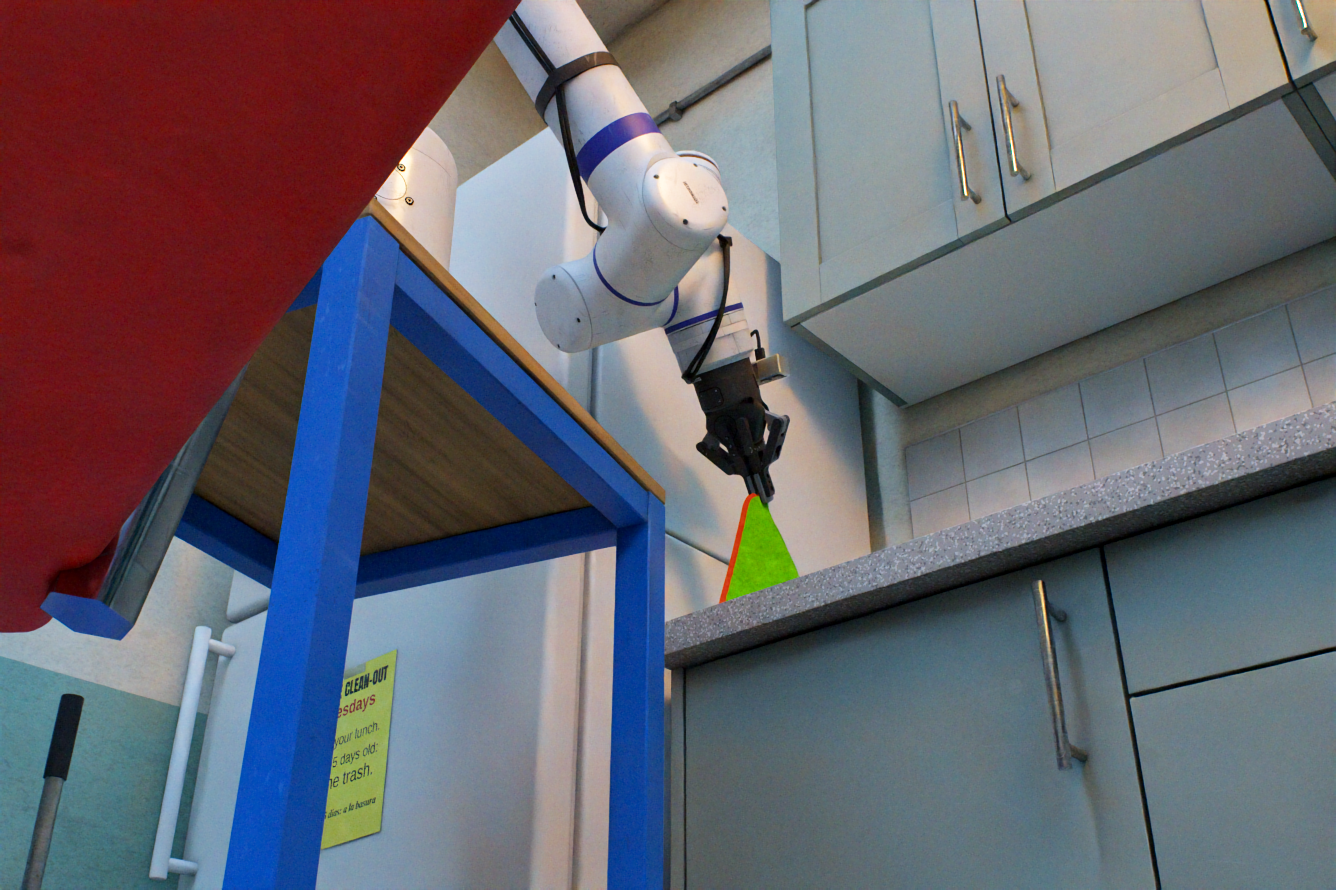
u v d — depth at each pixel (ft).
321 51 0.435
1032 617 4.072
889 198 6.376
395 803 5.045
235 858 2.204
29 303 0.557
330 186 0.494
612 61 4.703
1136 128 5.521
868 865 4.137
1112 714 3.790
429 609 5.363
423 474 3.804
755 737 4.618
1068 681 3.916
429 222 3.825
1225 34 5.394
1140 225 5.862
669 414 5.830
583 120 4.615
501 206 6.160
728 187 8.991
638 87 10.191
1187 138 5.390
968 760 4.039
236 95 0.452
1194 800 3.549
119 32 0.428
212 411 0.887
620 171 4.572
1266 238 5.931
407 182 3.808
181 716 5.981
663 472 5.658
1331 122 5.295
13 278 0.542
